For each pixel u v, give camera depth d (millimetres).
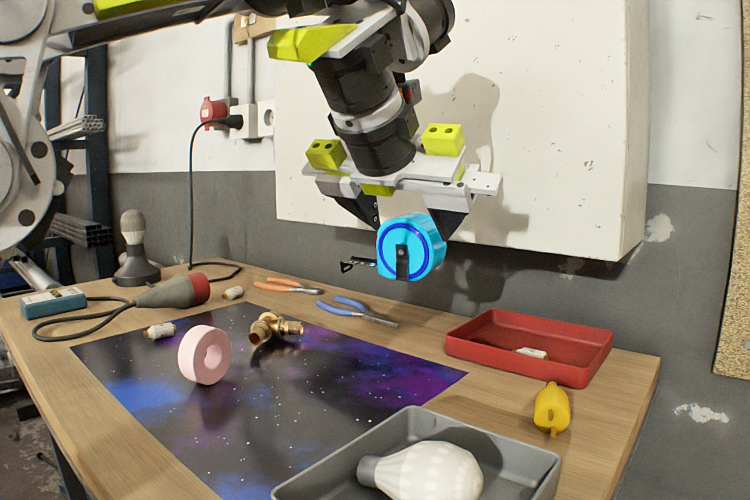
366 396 511
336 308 791
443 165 382
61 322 700
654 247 599
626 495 659
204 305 828
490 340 667
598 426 434
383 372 573
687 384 587
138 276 939
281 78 745
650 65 563
